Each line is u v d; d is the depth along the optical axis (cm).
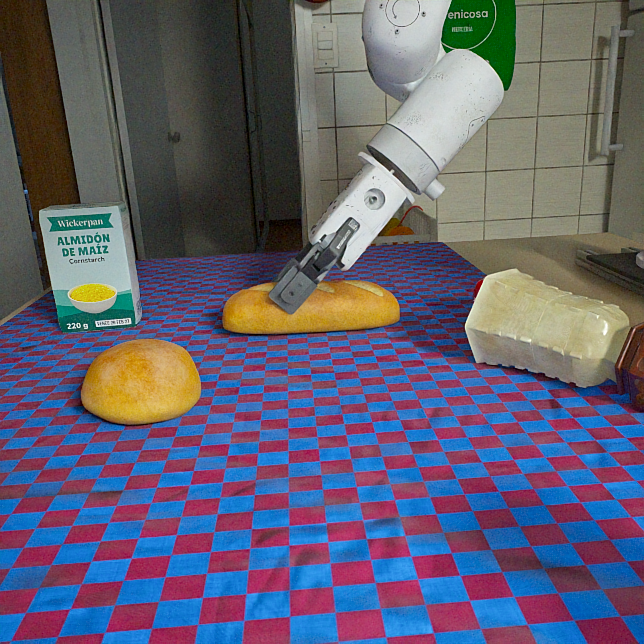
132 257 69.5
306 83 174.5
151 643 26.4
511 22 165.0
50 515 35.7
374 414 45.9
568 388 48.5
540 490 35.6
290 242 555.3
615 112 182.1
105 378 44.0
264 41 592.6
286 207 642.4
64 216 64.6
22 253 176.7
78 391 52.8
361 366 55.0
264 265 97.0
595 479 36.4
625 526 32.2
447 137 59.3
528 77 177.6
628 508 33.6
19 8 281.9
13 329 71.0
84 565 31.4
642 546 30.7
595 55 176.7
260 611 27.8
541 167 185.8
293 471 38.9
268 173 630.8
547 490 35.6
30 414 48.9
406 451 40.6
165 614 27.9
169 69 373.8
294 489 37.0
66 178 306.0
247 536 33.0
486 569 29.7
